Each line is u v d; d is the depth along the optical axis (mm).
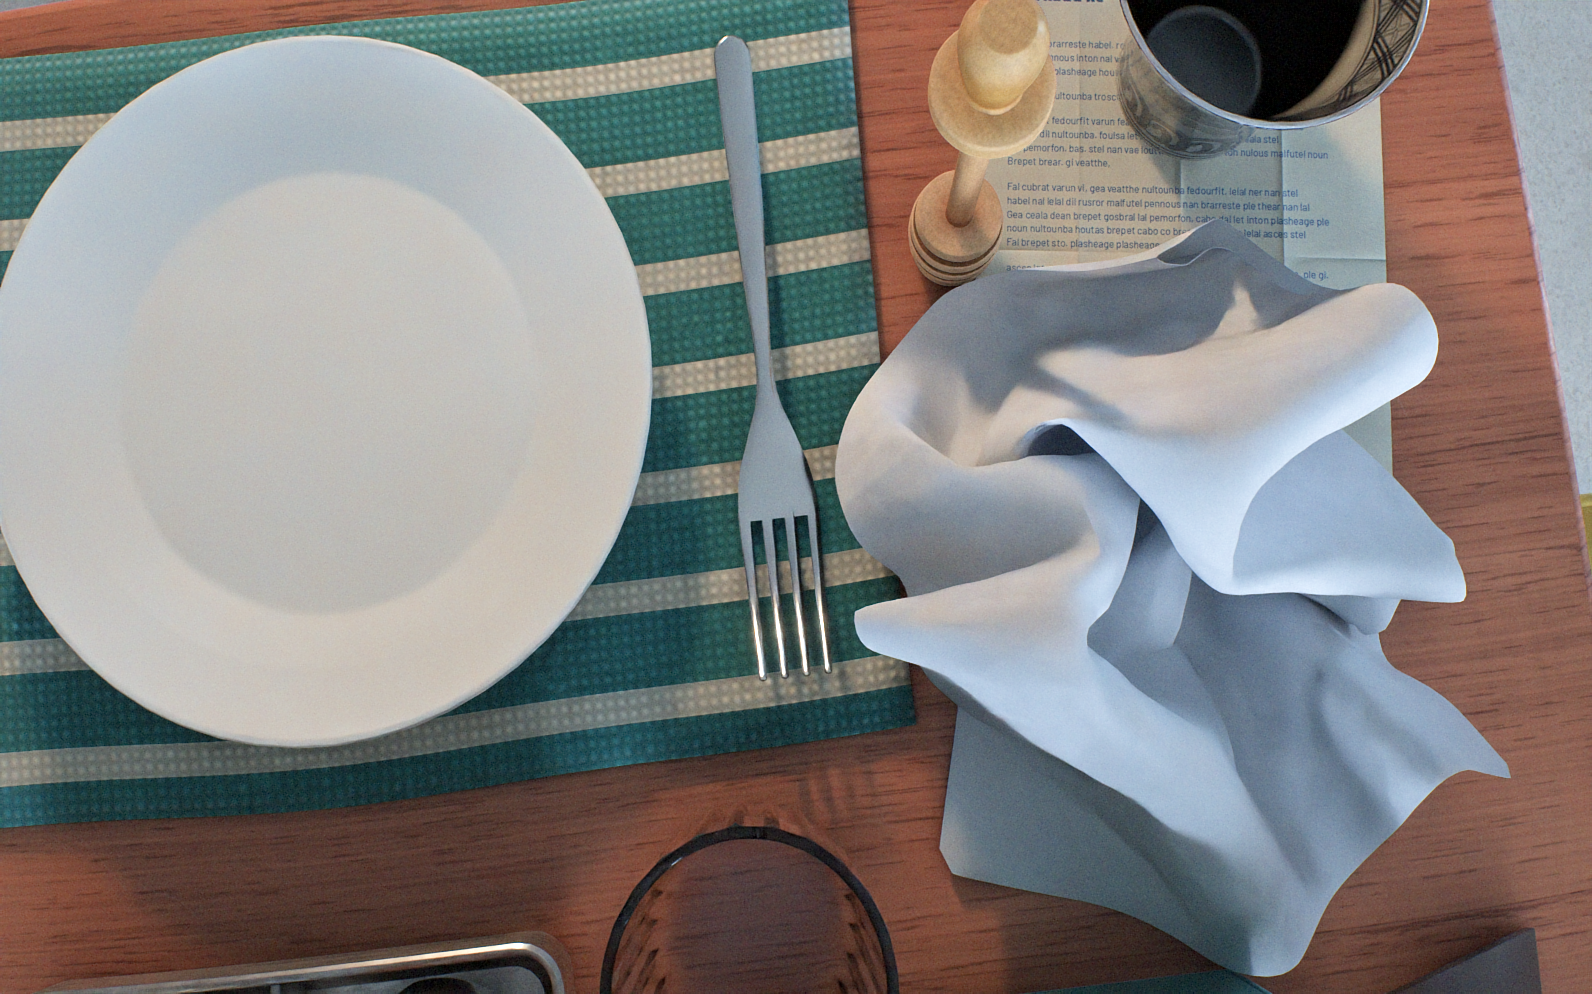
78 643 387
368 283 413
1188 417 340
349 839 405
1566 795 409
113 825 405
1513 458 421
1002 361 421
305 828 405
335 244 415
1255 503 378
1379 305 348
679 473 416
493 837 405
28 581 388
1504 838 407
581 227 405
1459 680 413
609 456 397
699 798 407
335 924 402
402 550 404
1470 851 407
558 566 393
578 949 402
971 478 354
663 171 427
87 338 406
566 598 390
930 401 416
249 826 405
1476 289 428
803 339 421
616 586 411
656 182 427
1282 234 429
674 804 407
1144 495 347
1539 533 419
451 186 414
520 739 406
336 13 436
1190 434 337
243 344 411
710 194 426
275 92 411
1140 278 416
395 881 404
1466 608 416
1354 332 344
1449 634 415
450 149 412
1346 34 386
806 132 429
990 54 286
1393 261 429
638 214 426
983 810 405
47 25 435
